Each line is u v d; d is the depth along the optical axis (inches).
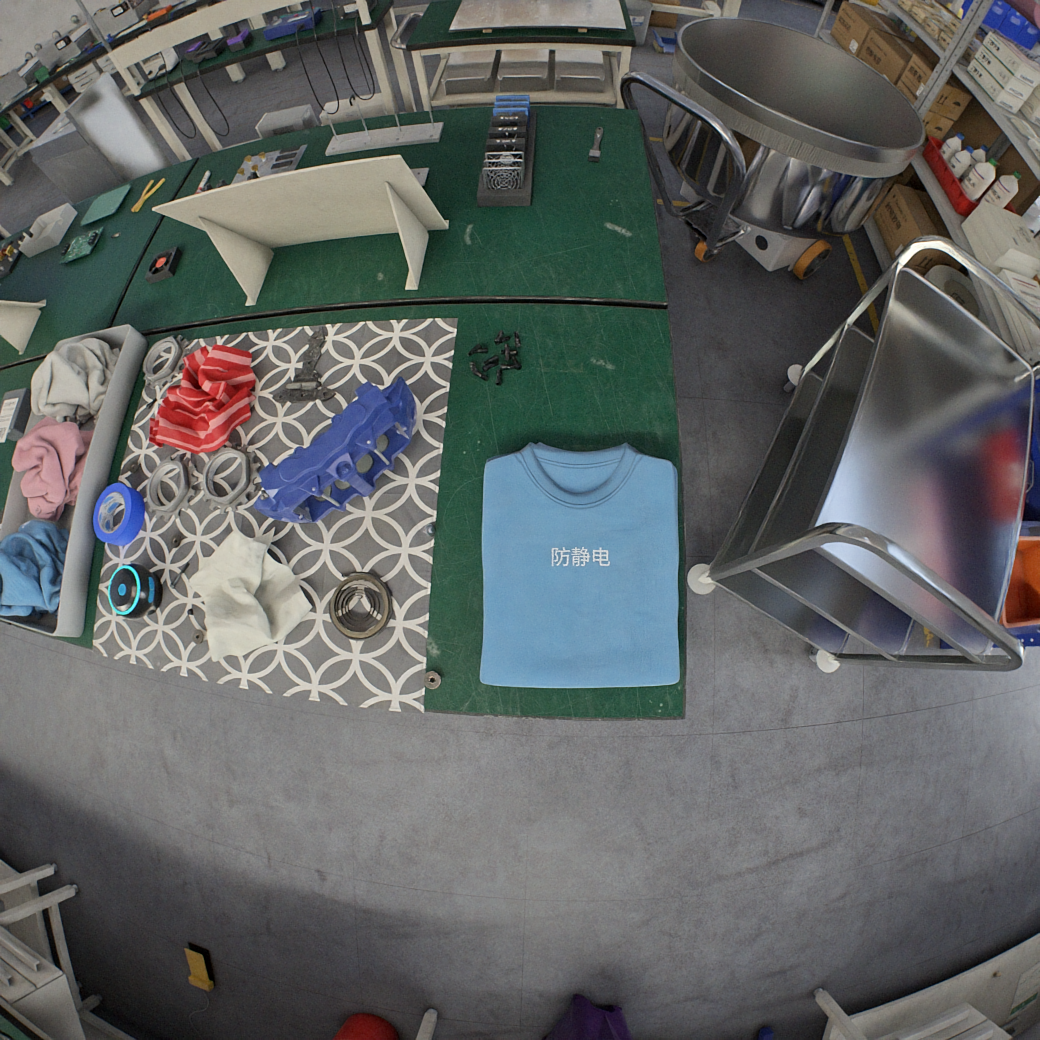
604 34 45.74
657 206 73.18
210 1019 40.24
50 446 25.60
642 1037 41.35
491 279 32.72
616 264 32.91
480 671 24.57
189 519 28.67
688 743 52.54
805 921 45.14
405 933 46.52
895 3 41.61
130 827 48.85
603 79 54.62
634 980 44.22
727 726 52.86
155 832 48.94
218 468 29.55
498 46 47.62
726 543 51.13
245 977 43.28
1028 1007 29.31
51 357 26.18
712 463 61.16
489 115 38.51
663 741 52.72
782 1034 39.76
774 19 101.04
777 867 47.67
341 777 52.04
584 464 27.87
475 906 47.68
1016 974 32.43
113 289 35.03
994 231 41.02
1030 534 57.28
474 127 37.98
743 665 54.67
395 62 60.26
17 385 32.96
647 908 47.13
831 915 45.03
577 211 34.44
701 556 58.17
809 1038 38.99
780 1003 41.54
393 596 27.23
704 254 68.31
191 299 33.73
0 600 22.58
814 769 50.84
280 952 44.94
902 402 31.65
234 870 48.13
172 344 32.08
